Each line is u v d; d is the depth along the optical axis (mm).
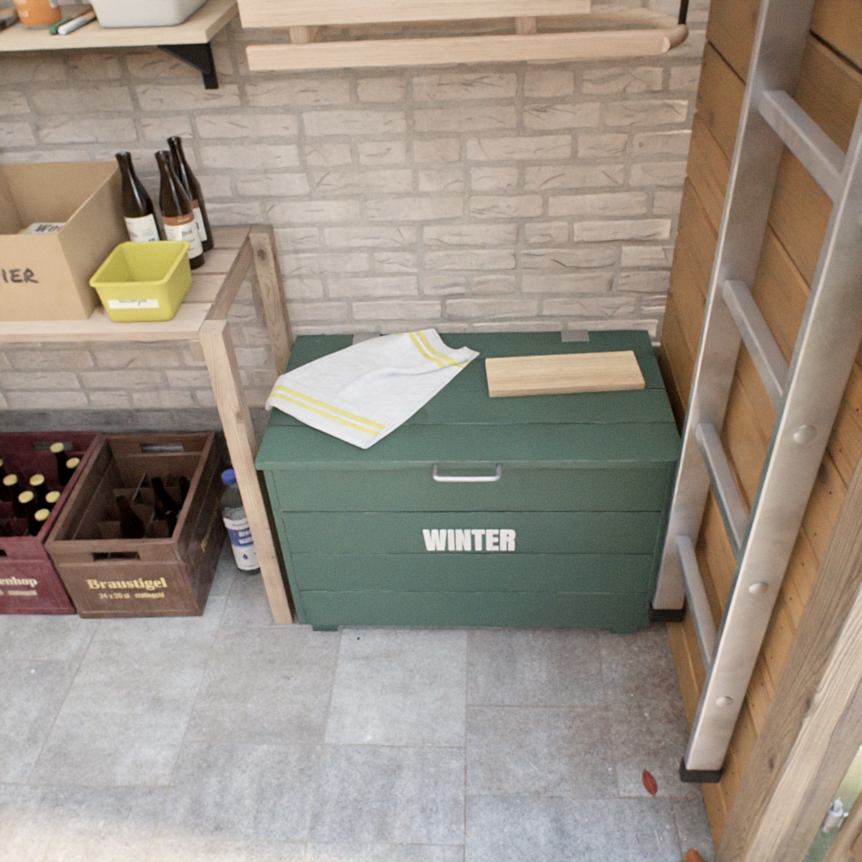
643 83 1585
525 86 1599
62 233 1422
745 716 1312
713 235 1479
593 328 1932
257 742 1726
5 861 1556
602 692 1778
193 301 1552
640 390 1692
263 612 1997
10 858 1560
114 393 2121
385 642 1909
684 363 1700
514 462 1540
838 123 949
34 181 1710
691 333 1642
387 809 1599
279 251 1848
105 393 2122
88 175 1696
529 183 1718
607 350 1814
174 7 1333
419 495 1622
